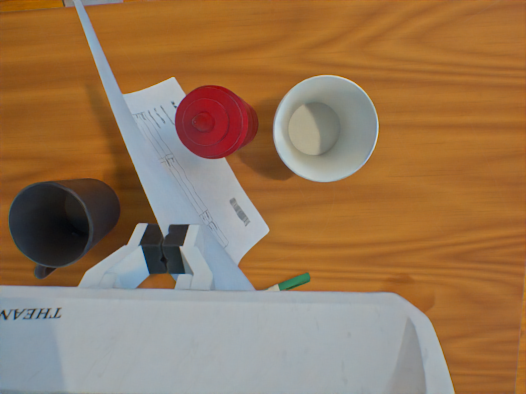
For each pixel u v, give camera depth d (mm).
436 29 404
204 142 262
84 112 442
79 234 452
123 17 420
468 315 460
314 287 464
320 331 117
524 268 446
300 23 411
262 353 111
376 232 448
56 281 483
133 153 176
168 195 206
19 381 107
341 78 314
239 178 445
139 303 127
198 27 418
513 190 430
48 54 432
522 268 445
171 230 172
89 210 370
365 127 345
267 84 425
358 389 102
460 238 443
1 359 112
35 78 438
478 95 414
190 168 409
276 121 327
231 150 286
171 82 425
